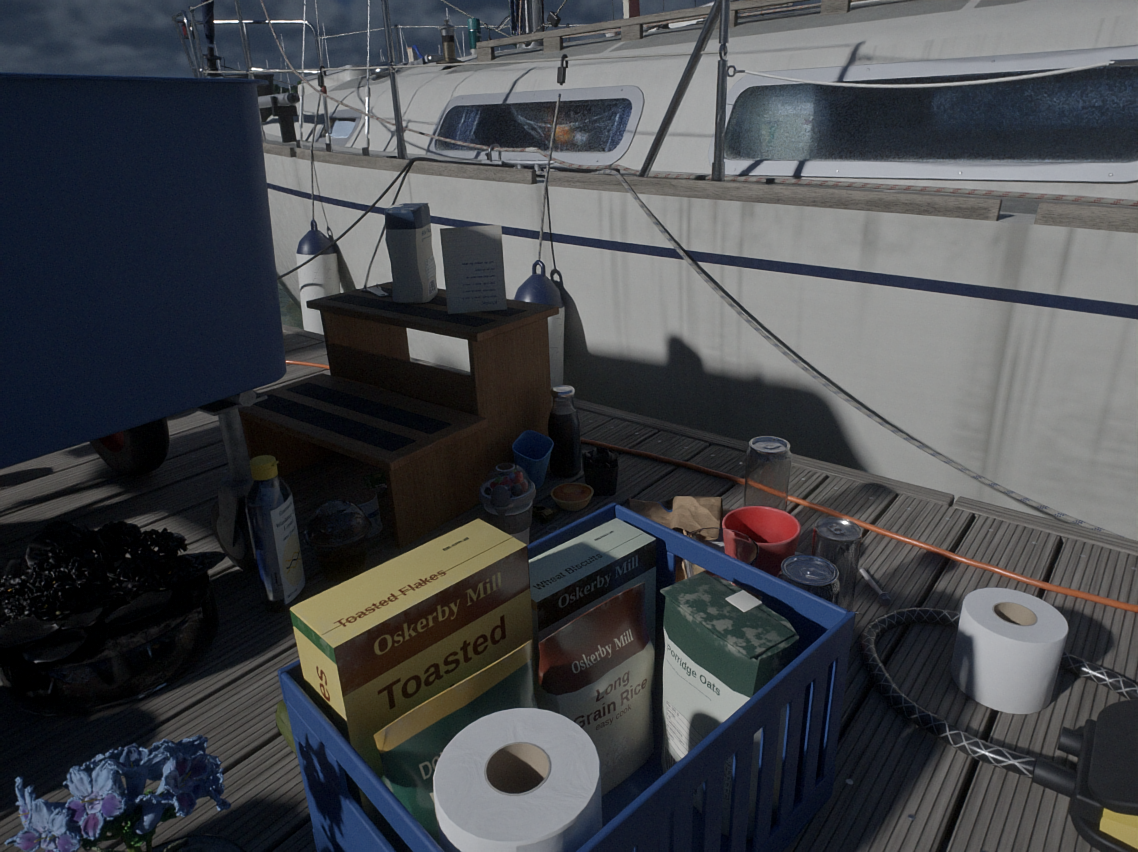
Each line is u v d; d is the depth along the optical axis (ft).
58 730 2.848
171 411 2.969
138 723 2.866
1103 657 3.053
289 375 6.734
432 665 2.053
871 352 5.349
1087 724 2.571
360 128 10.516
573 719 2.271
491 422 4.333
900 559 3.739
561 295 6.935
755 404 6.140
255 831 2.416
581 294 6.774
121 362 2.771
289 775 2.616
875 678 2.913
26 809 1.678
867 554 3.788
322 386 4.753
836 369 5.556
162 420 4.599
